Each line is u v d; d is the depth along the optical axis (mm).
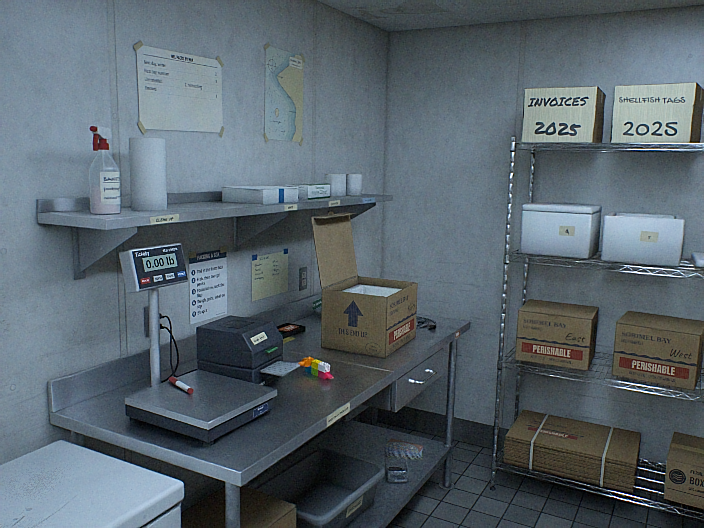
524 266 3487
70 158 1937
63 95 1896
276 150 2868
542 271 3482
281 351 2278
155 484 1628
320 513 2616
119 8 2044
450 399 3225
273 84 2796
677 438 3127
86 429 1873
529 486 3336
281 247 2976
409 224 3830
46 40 1831
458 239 3692
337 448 3222
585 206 3032
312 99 3089
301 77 2982
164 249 1966
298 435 1827
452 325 3098
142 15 2128
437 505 3131
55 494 1569
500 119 3485
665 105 2694
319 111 3155
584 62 3242
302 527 2389
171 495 1609
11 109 1758
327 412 1993
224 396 1896
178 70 2291
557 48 3295
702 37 2981
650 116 2731
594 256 3320
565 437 3227
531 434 3255
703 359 3156
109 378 2123
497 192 3546
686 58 3023
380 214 3875
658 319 3035
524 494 3254
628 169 3208
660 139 2722
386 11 3236
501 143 3499
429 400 3919
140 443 1766
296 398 2104
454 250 3713
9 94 1749
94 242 1947
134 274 1859
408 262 3866
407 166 3787
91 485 1616
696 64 3007
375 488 2687
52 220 1823
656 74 3092
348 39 3338
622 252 2901
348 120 3419
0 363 1800
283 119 2887
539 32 3328
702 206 3071
